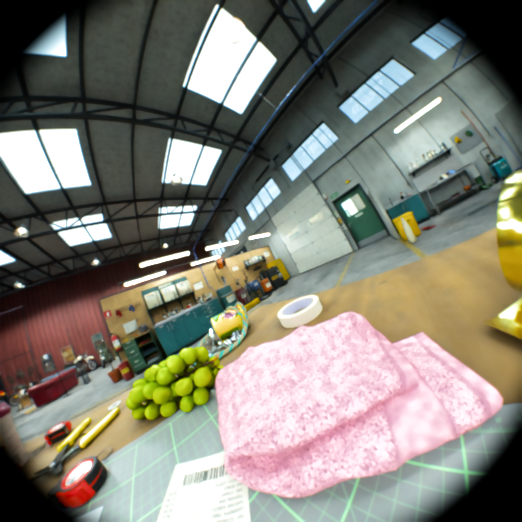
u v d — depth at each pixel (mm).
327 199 4861
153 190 5475
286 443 51
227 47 1915
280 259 7051
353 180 4015
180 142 4189
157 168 4616
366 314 172
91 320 5932
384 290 196
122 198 4804
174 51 1585
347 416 51
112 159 3227
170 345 2901
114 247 6859
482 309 53
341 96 3064
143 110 2441
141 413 132
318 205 5120
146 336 3042
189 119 3379
